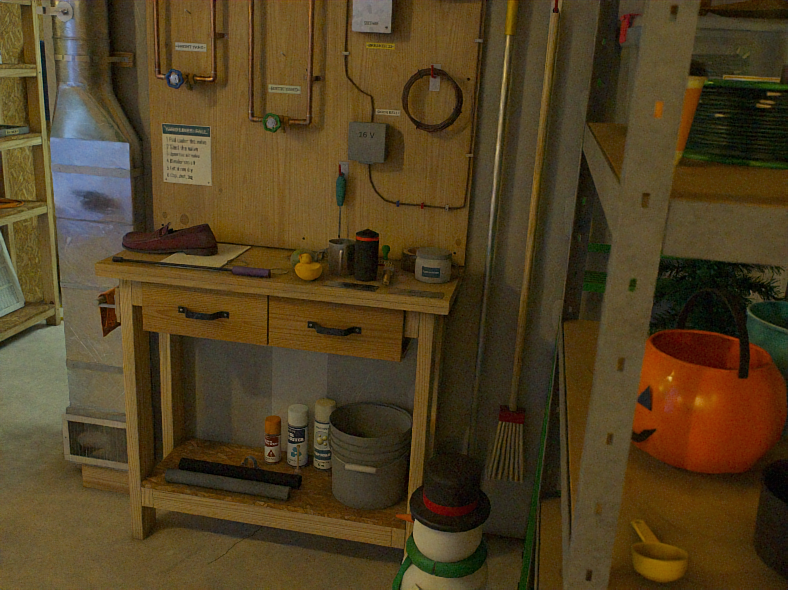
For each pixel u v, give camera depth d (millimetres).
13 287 4020
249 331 2123
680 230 685
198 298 2126
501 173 2195
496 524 2509
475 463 1713
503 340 2331
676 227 685
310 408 2525
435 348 2130
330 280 2072
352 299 2005
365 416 2428
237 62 2238
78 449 2687
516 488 2459
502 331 2324
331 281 2064
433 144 2192
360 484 2249
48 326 4156
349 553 2409
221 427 2613
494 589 2280
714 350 1137
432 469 1679
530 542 2189
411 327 2047
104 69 2231
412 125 2189
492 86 2134
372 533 2247
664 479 1022
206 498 2329
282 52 2174
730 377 975
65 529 2454
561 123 2126
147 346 2311
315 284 2037
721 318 1337
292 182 2306
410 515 1770
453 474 1663
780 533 828
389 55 2148
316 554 2396
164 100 2314
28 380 3495
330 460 2468
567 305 1645
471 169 2191
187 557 2351
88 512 2548
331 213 2309
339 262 2085
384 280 2047
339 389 2486
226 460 2511
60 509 2556
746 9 1197
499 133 2123
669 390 995
